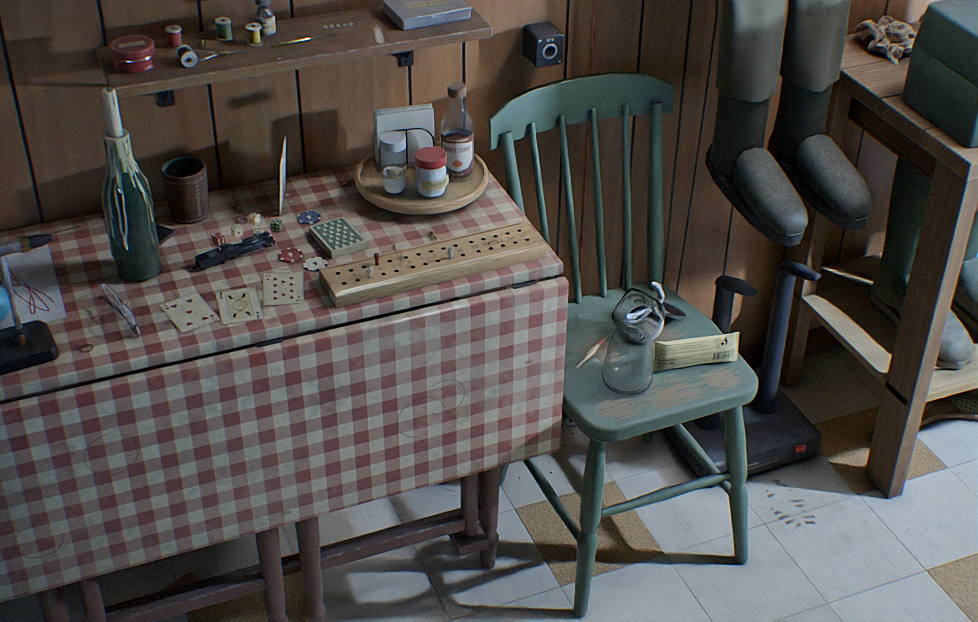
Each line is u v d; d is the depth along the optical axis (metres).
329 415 2.138
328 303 2.083
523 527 2.735
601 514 2.449
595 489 2.400
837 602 2.581
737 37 2.366
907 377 2.649
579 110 2.479
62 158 2.223
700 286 2.956
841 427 2.995
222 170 2.348
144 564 2.643
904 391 2.669
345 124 2.391
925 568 2.654
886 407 2.739
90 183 2.266
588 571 2.486
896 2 2.722
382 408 2.172
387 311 2.097
